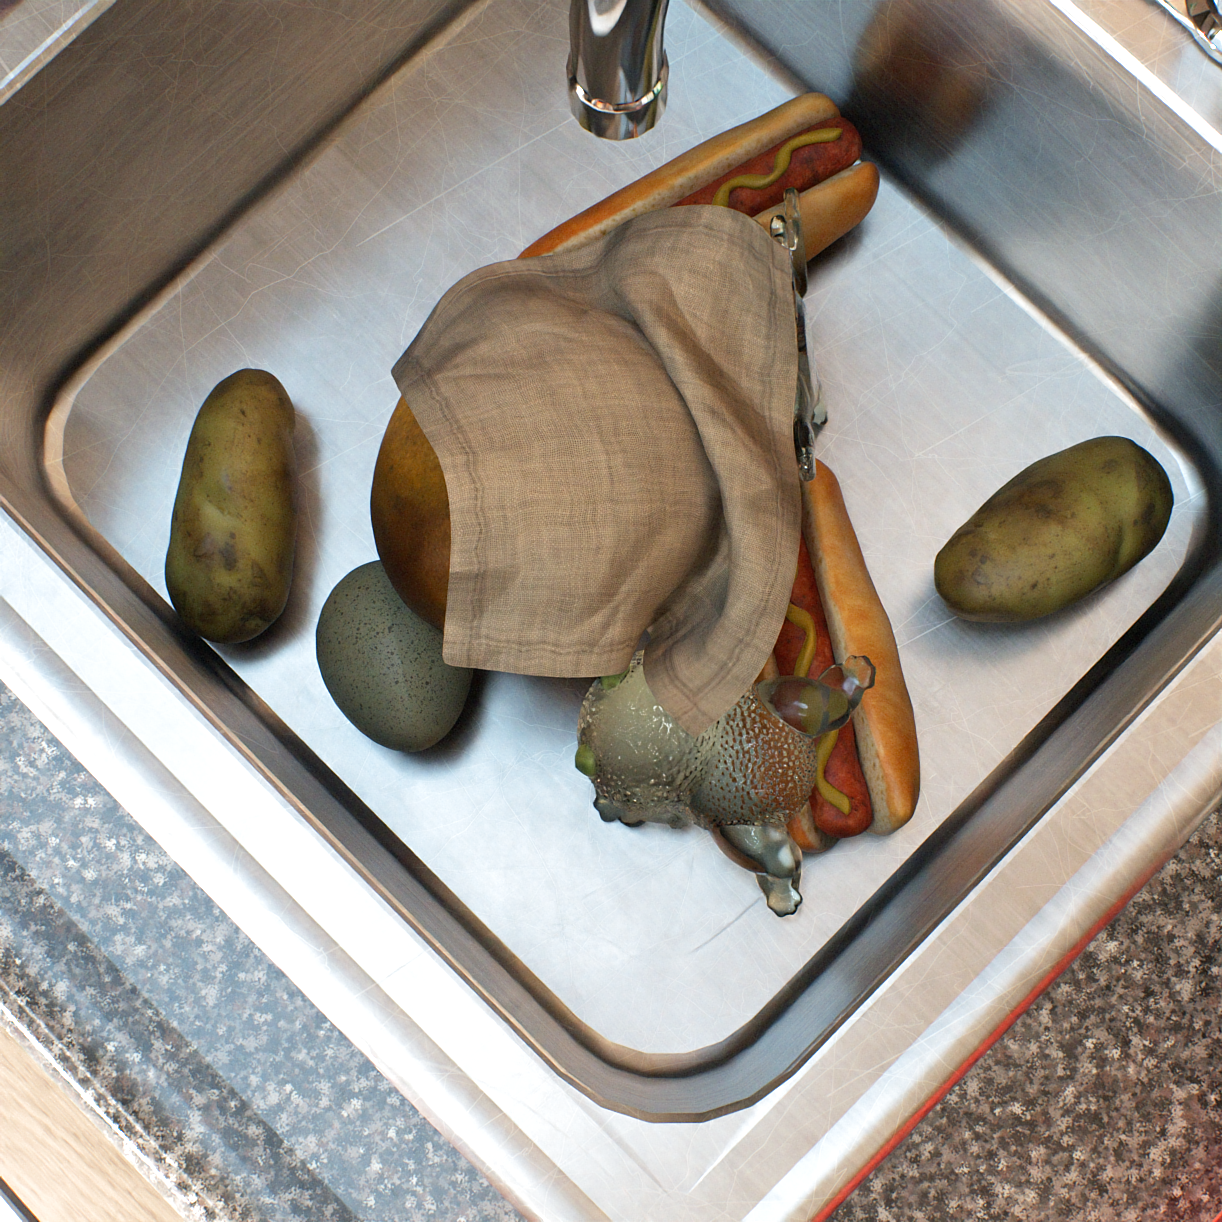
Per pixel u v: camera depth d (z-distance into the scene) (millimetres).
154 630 867
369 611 909
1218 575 899
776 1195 734
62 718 761
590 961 940
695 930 942
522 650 848
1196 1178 737
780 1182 735
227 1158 738
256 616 933
